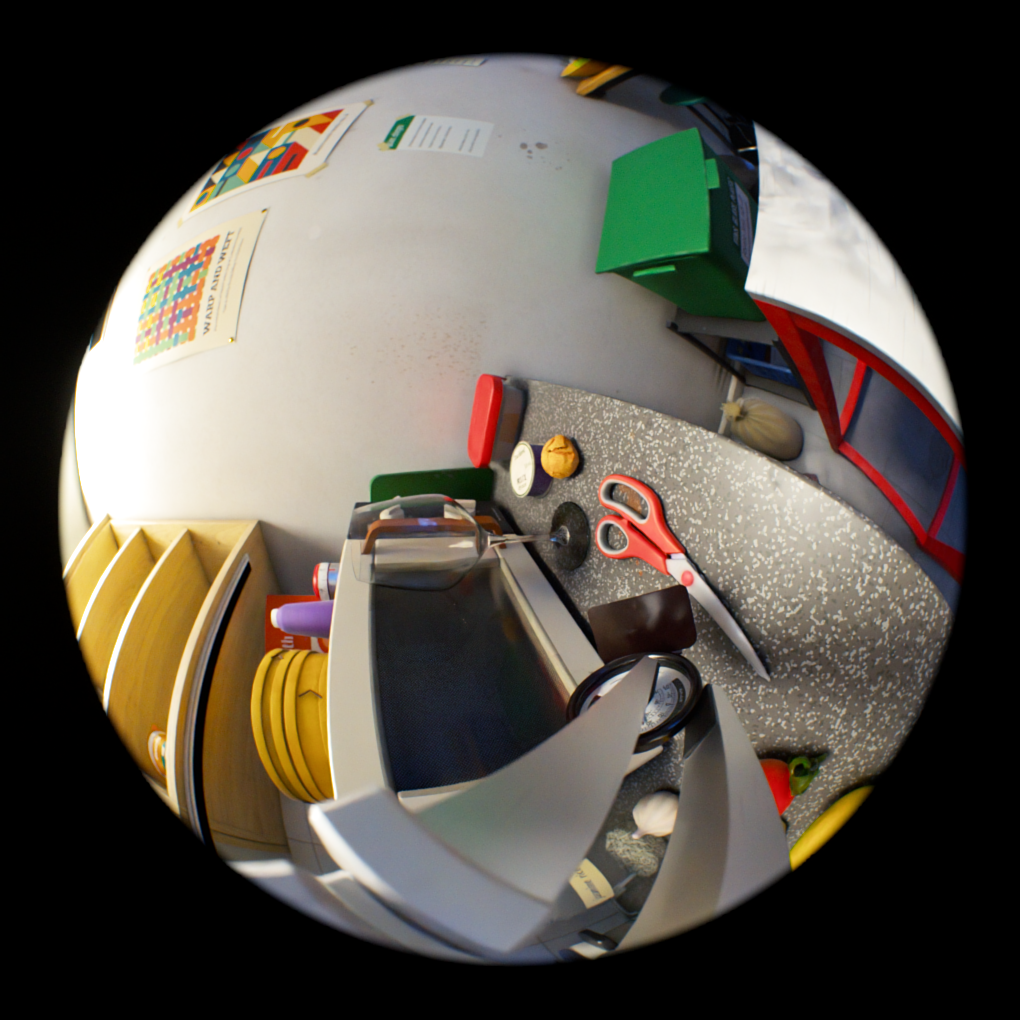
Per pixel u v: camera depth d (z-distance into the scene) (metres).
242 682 0.260
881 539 0.050
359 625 0.224
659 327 0.561
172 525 0.313
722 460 0.153
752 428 0.562
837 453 0.442
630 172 0.235
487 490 0.570
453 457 0.554
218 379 0.285
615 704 0.061
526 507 0.429
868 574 0.057
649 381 0.628
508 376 0.490
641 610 0.136
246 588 0.359
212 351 0.251
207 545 0.381
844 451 0.372
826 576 0.084
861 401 0.325
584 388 0.580
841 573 0.074
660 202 0.222
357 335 0.377
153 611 0.176
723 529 0.154
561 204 0.344
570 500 0.323
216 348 0.253
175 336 0.172
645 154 0.177
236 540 0.416
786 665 0.096
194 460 0.317
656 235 0.261
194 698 0.121
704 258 0.229
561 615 0.290
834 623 0.073
